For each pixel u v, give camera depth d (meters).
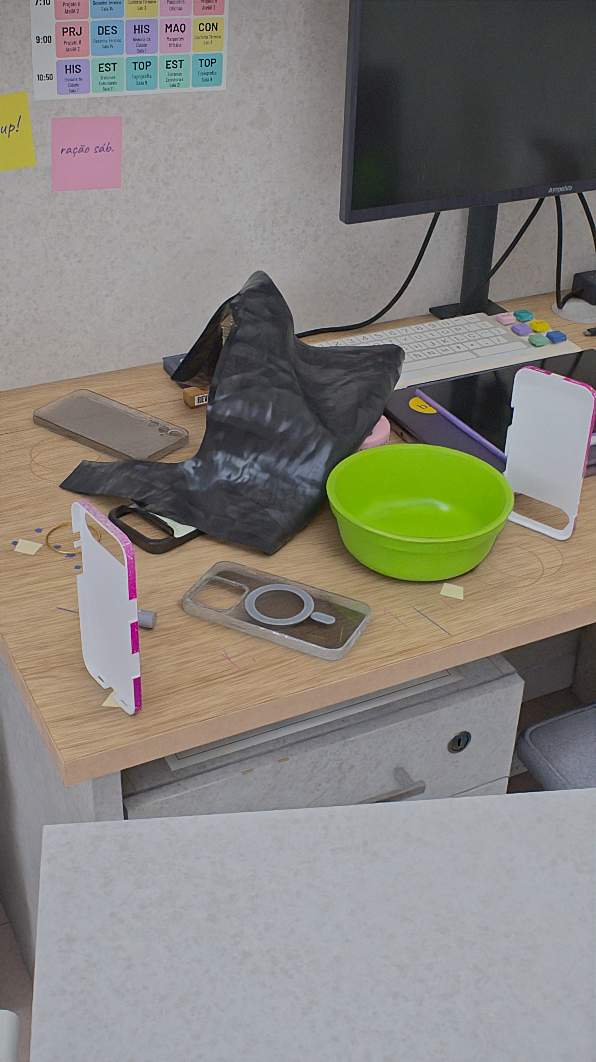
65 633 1.045
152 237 1.402
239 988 0.601
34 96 1.265
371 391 1.232
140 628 1.054
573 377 1.412
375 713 1.155
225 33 1.321
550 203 1.632
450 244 1.592
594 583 1.130
